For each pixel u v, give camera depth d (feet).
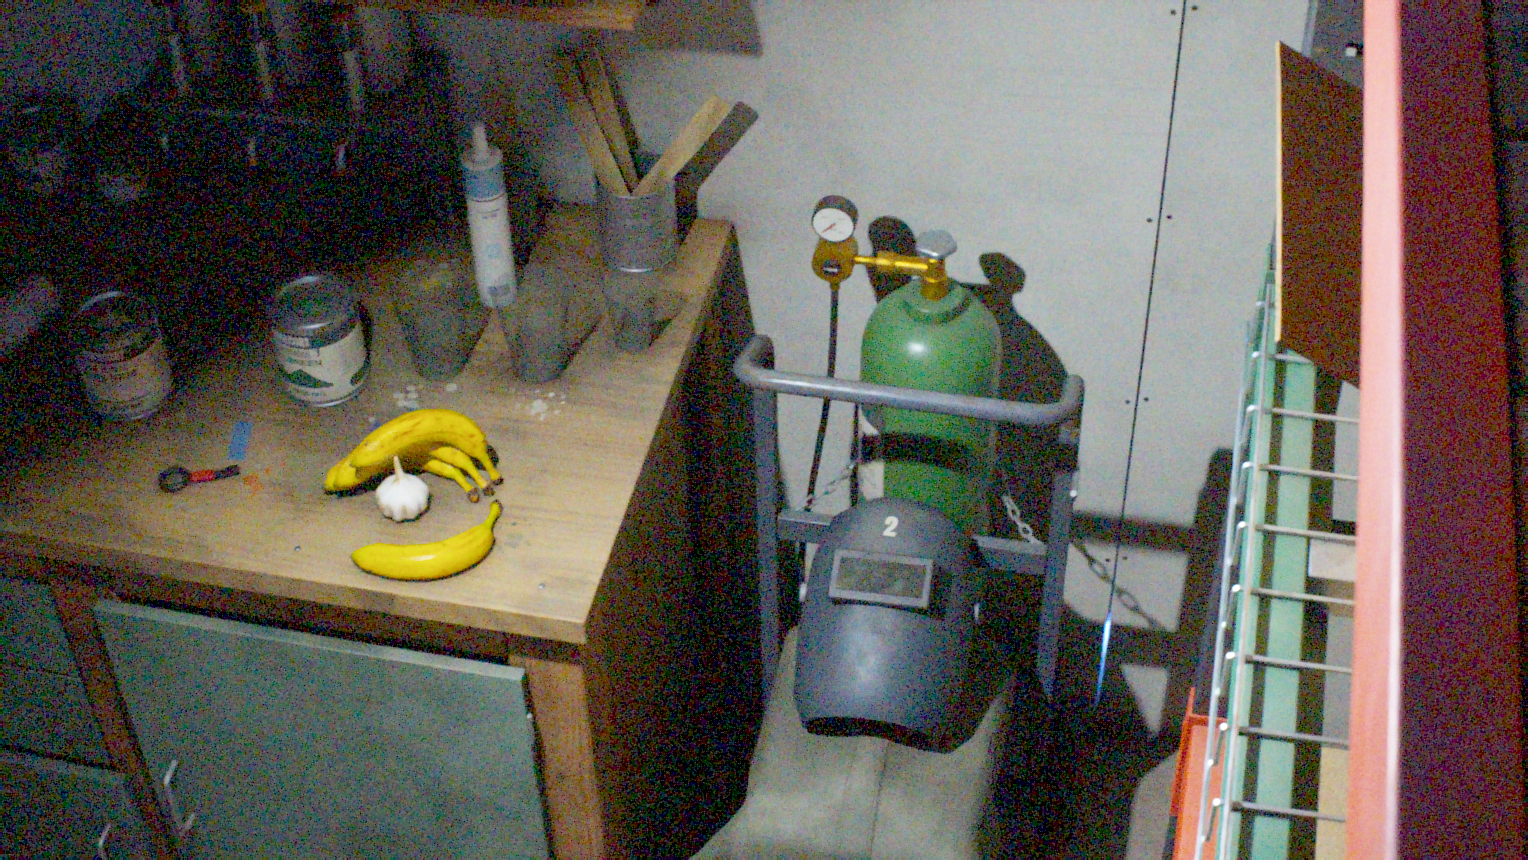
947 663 8.750
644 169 9.188
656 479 9.378
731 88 8.962
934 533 8.879
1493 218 2.772
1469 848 2.050
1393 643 2.254
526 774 8.422
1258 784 4.611
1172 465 9.852
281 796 8.891
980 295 9.425
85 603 8.402
